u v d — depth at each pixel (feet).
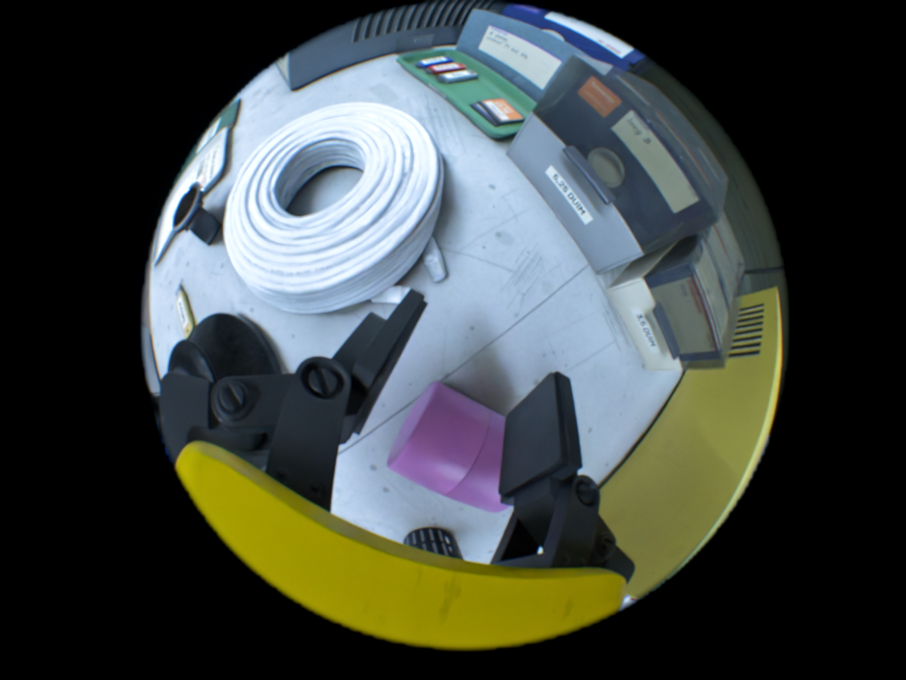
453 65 0.745
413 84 0.736
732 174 0.547
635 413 0.773
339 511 0.548
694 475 0.427
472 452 0.442
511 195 0.750
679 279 0.532
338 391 0.171
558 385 0.290
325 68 0.592
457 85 0.761
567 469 0.207
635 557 0.339
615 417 0.752
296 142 0.443
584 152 0.584
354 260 0.455
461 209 0.710
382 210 0.472
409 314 0.248
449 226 0.697
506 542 0.197
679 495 0.417
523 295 0.720
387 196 0.474
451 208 0.704
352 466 0.578
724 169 0.589
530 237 0.745
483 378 0.673
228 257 0.545
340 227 0.466
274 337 0.569
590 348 0.751
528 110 0.787
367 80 0.698
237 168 0.557
